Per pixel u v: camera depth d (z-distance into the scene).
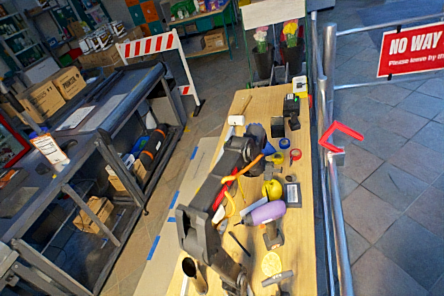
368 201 1.755
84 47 4.436
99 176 2.450
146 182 2.362
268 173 0.784
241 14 2.122
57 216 1.774
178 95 3.058
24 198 1.502
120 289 1.795
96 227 2.046
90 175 2.349
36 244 1.673
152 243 2.009
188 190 2.330
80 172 2.207
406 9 3.886
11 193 1.472
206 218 0.475
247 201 1.076
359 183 1.881
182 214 0.503
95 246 1.954
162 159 2.808
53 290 1.406
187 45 4.563
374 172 1.914
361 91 2.698
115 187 2.356
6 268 1.173
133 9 6.136
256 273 0.845
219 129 2.927
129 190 2.022
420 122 2.149
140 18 6.240
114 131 1.823
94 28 6.228
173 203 2.261
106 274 1.778
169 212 2.196
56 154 1.548
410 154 1.941
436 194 1.657
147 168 2.439
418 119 2.180
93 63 4.488
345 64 3.204
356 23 4.045
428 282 1.327
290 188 1.031
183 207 0.510
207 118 3.184
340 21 4.294
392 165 1.914
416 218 1.582
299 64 2.340
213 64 4.488
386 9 4.103
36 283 1.320
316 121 1.853
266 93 1.693
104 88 2.283
